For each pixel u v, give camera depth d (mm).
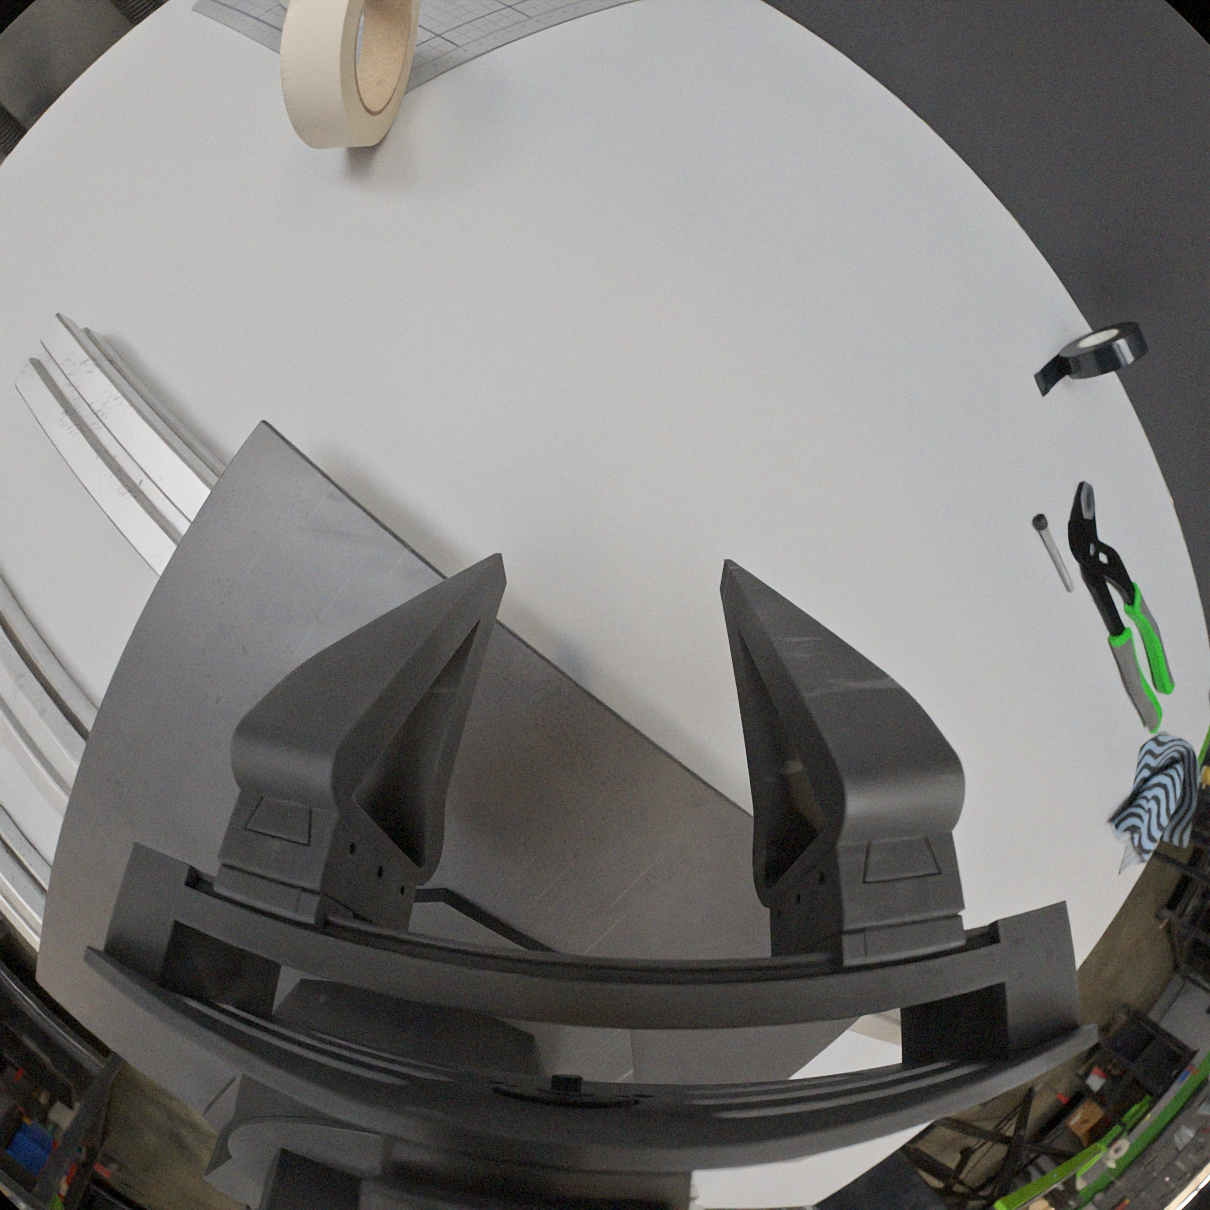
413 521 207
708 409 220
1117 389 265
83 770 149
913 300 230
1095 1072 1714
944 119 207
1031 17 85
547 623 219
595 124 196
